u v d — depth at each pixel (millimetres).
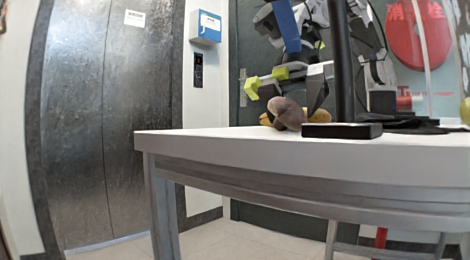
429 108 730
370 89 612
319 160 181
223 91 1937
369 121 307
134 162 1564
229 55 1870
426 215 132
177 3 1580
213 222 1864
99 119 1370
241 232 1678
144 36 1585
